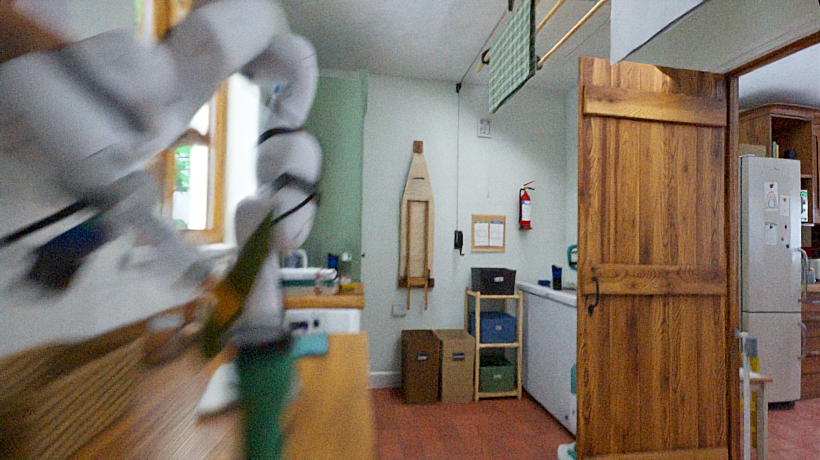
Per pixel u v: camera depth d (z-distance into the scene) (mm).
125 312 773
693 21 2060
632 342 1736
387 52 2675
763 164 2789
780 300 2793
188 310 1025
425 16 2230
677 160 1803
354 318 1415
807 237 3684
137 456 439
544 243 3240
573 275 3141
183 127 484
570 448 2115
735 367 1880
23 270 289
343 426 514
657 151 1781
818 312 2988
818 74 2823
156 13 1147
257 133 1707
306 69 671
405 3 2112
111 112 332
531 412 2612
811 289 2948
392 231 3026
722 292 1815
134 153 319
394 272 3023
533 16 1427
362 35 2459
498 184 3180
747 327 2764
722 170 1854
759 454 2098
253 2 544
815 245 3649
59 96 306
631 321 1737
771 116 3125
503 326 2826
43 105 298
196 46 468
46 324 588
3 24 312
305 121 2213
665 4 1158
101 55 336
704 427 1807
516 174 3208
